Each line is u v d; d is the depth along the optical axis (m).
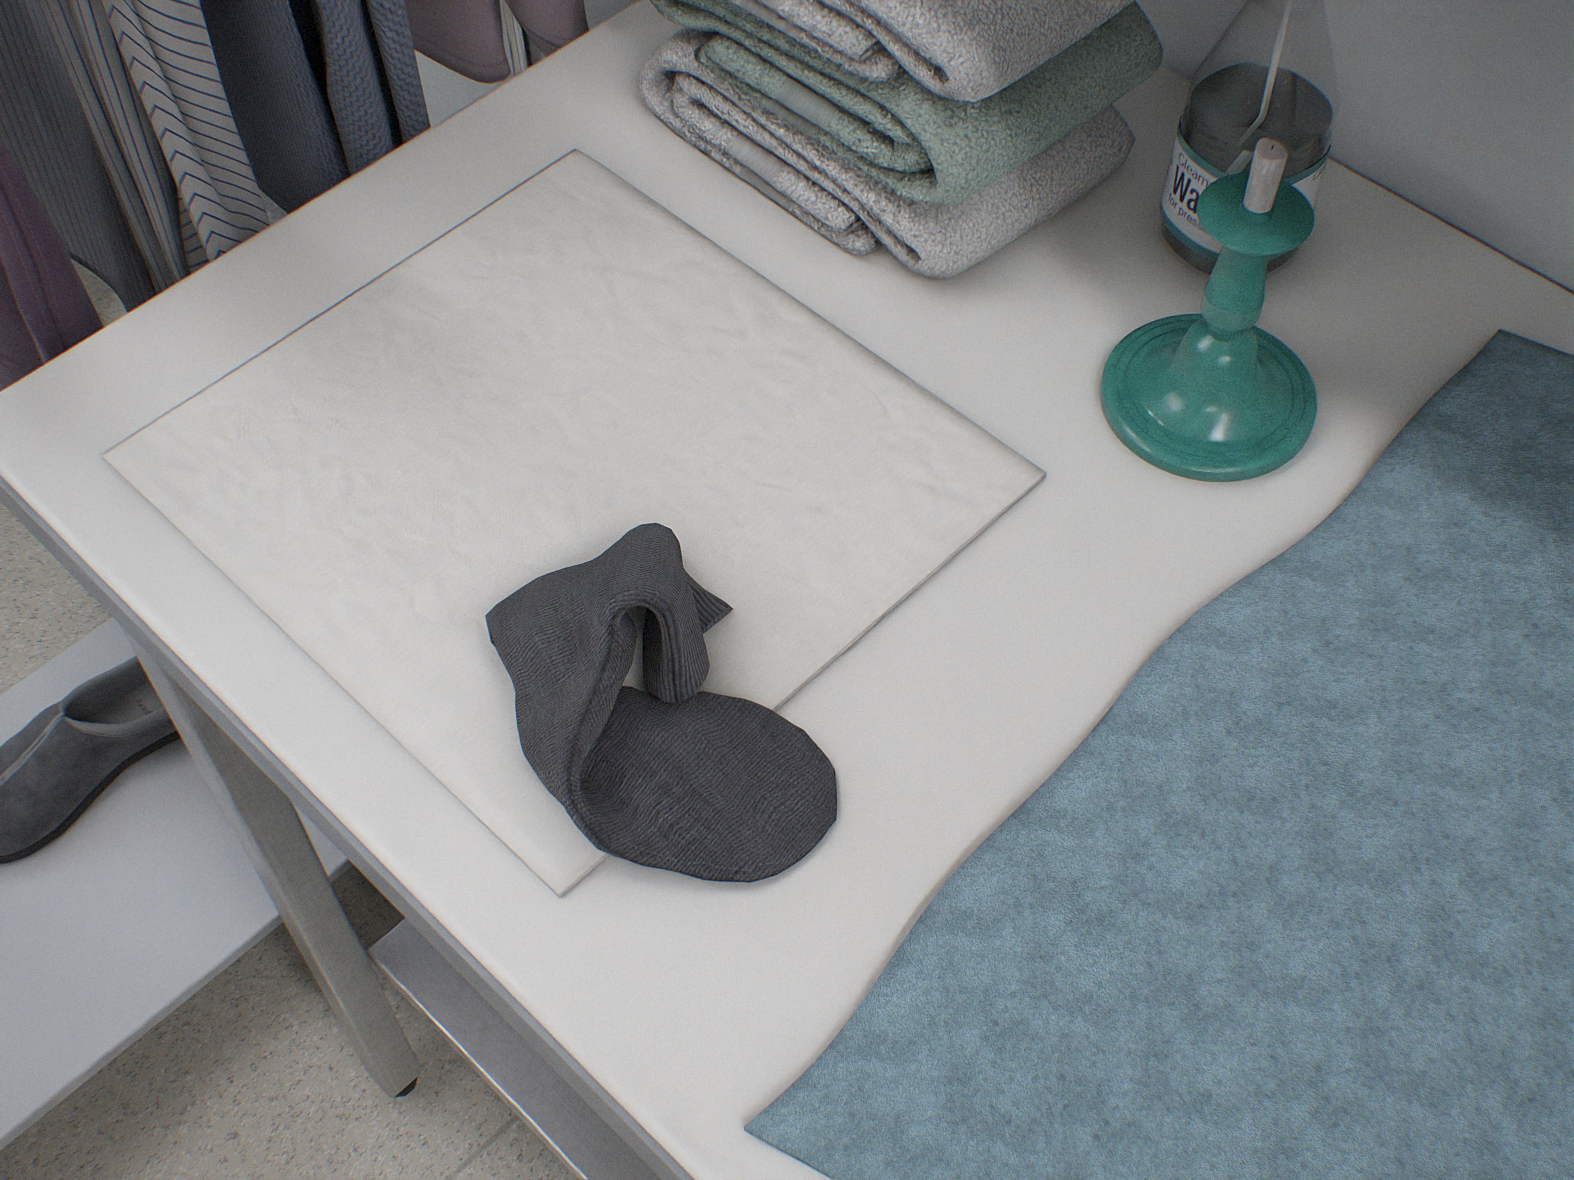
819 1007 0.684
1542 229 0.917
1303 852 0.715
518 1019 0.692
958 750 0.749
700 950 0.698
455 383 0.869
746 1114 0.660
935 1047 0.669
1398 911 0.700
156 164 1.024
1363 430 0.849
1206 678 0.762
